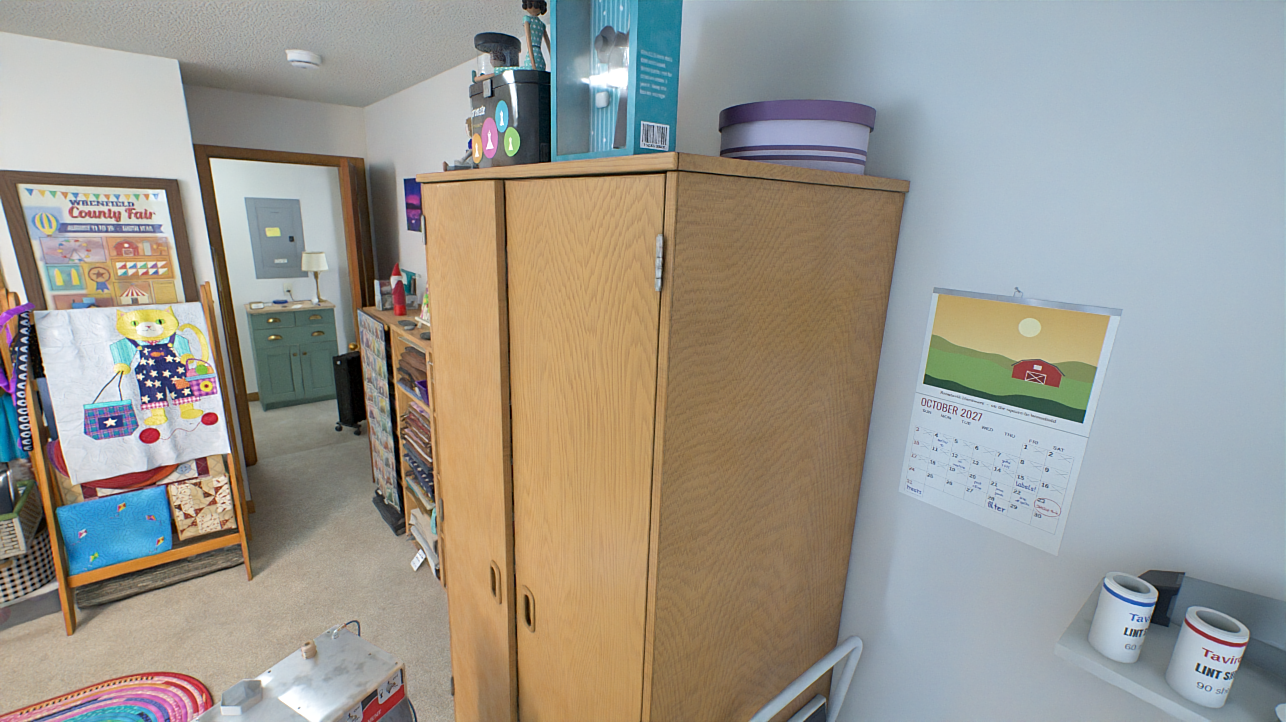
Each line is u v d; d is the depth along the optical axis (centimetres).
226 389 280.5
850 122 93.8
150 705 203.4
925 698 119.5
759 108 94.1
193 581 269.9
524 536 121.4
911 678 121.4
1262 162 72.9
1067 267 90.1
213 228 346.0
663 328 75.9
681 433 81.5
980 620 108.3
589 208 85.5
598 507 95.5
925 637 117.6
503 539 125.6
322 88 321.2
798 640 120.3
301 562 286.3
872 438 120.6
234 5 188.3
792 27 122.2
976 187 98.6
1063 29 86.5
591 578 100.8
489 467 127.1
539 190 96.4
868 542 124.9
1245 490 78.1
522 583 125.7
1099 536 91.7
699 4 141.5
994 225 97.2
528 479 115.8
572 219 89.6
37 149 246.3
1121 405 87.2
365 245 401.8
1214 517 80.9
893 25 105.8
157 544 254.1
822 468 110.3
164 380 257.7
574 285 91.8
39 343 235.7
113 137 259.9
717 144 143.1
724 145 103.6
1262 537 77.5
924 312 108.4
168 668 220.2
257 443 423.1
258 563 284.5
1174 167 79.2
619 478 89.2
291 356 487.9
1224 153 75.3
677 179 70.3
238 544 279.8
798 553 111.8
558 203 92.2
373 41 223.4
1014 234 95.1
